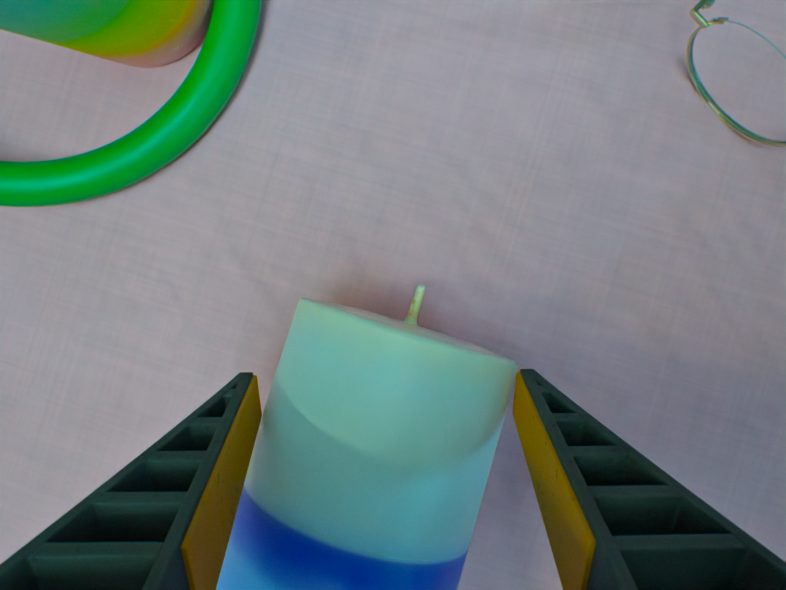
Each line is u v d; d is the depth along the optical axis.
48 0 0.156
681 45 0.222
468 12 0.228
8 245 0.239
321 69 0.232
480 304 0.224
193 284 0.232
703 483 0.216
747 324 0.216
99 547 0.108
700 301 0.218
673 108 0.221
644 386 0.218
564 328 0.221
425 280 0.226
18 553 0.107
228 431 0.144
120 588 0.110
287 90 0.233
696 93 0.221
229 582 0.163
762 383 0.215
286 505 0.156
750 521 0.214
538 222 0.223
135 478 0.130
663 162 0.221
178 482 0.136
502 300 0.223
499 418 0.170
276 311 0.230
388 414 0.152
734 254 0.218
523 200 0.224
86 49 0.198
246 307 0.231
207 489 0.125
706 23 0.188
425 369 0.152
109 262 0.235
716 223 0.219
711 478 0.215
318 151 0.231
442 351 0.153
